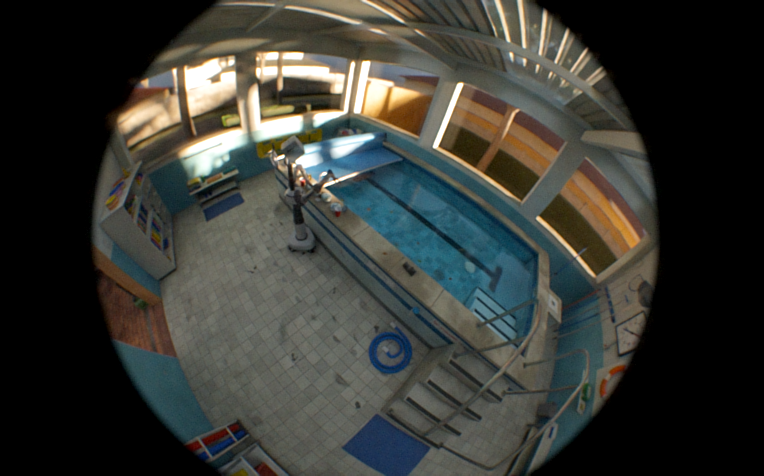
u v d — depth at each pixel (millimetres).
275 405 1249
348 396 1517
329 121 4171
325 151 2965
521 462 716
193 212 2546
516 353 743
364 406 1466
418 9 851
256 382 1353
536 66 921
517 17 406
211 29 847
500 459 896
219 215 2672
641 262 954
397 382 1710
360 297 2362
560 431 734
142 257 1187
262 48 1750
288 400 1332
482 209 3144
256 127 2883
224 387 1168
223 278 2013
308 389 1476
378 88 4298
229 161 2884
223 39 1142
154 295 1296
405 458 1051
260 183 3463
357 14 804
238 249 2367
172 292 1574
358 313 2210
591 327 1597
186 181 2300
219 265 2110
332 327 2020
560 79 813
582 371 1208
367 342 1984
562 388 617
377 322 2178
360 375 1705
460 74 2231
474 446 1119
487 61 1602
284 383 1448
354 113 4318
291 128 3535
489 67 1749
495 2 373
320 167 2904
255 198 3140
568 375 1425
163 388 584
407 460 1031
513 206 2857
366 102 4421
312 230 2763
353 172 2980
